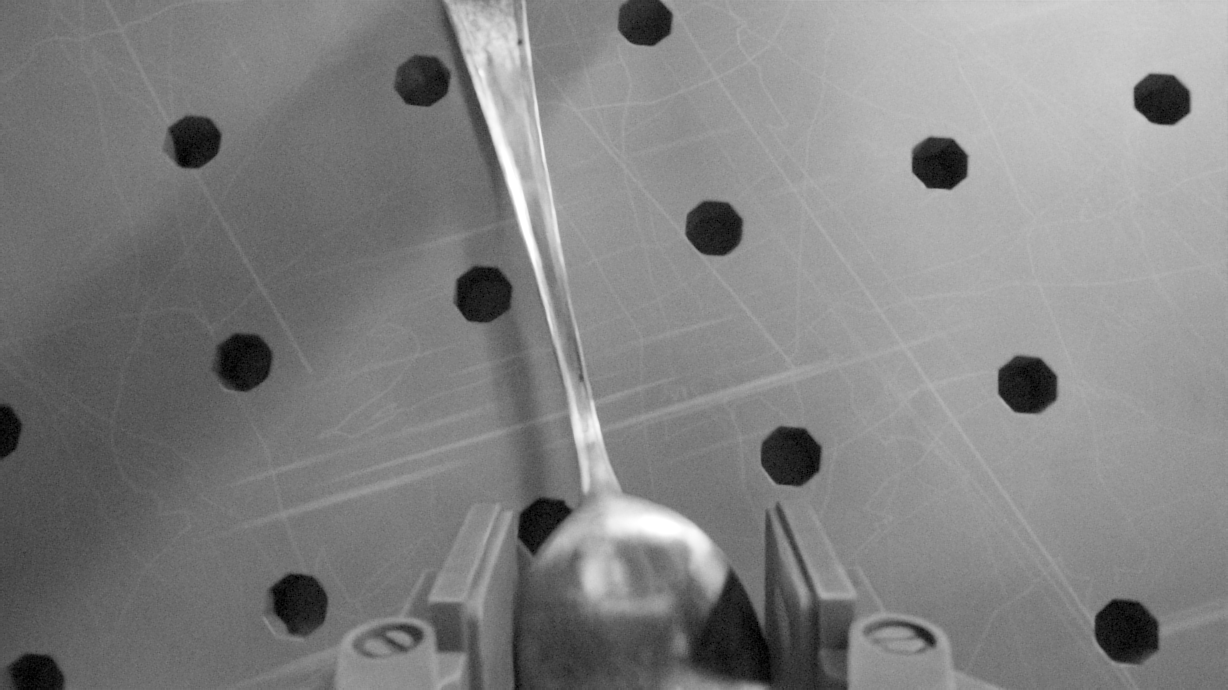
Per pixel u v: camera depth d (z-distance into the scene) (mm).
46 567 182
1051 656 179
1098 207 198
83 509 185
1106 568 183
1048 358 191
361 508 185
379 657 120
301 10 207
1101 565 183
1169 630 180
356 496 185
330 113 202
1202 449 187
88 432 188
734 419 188
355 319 193
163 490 185
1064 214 197
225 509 185
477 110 202
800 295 194
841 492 185
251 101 202
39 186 198
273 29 206
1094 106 202
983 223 197
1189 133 201
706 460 187
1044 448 187
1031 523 184
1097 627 192
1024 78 204
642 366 191
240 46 205
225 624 180
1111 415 189
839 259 195
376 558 183
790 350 191
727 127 201
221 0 207
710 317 193
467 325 192
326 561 183
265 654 179
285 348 191
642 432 188
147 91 203
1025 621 181
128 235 196
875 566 183
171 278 194
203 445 187
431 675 114
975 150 200
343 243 196
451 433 188
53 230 196
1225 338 192
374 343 191
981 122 202
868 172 199
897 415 189
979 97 203
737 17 207
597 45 205
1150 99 213
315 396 189
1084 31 206
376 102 202
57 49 205
